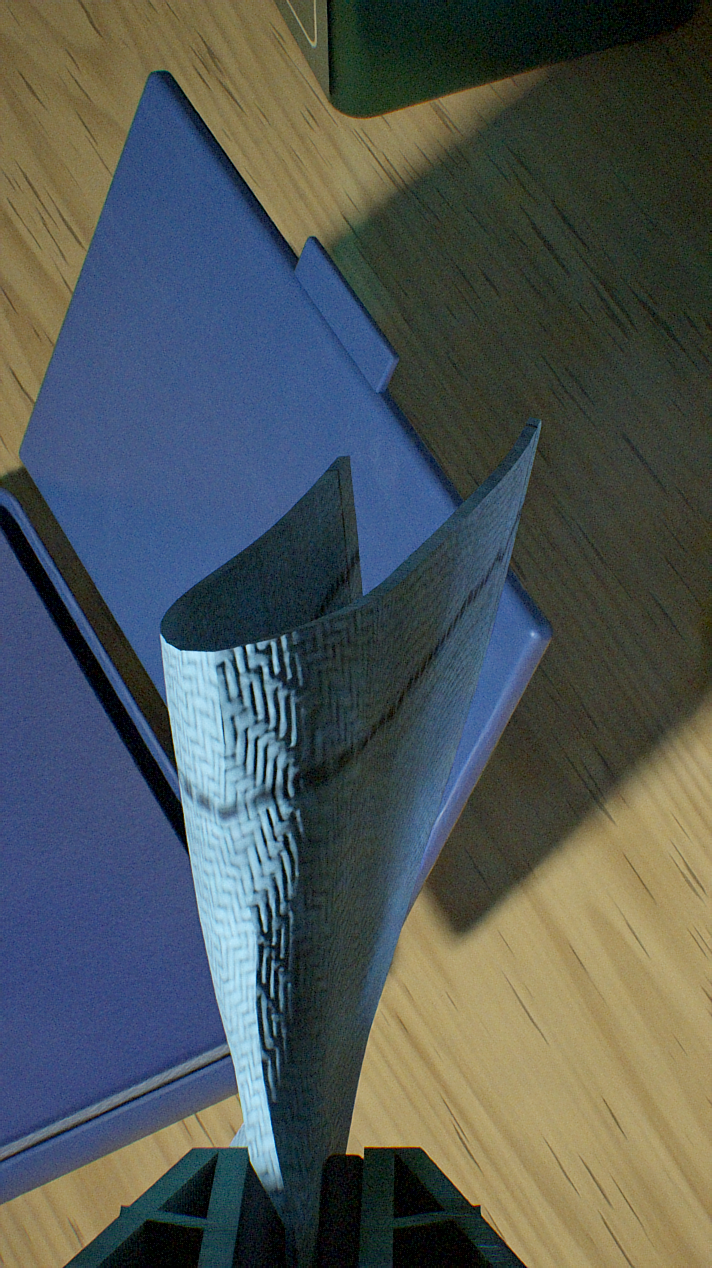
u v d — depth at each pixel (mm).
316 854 156
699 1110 443
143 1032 439
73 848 456
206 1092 437
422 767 191
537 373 522
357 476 417
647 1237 432
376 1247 155
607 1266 430
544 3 548
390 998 454
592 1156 439
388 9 535
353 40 539
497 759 478
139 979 444
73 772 464
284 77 562
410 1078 446
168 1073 437
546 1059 448
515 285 533
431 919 461
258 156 551
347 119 556
